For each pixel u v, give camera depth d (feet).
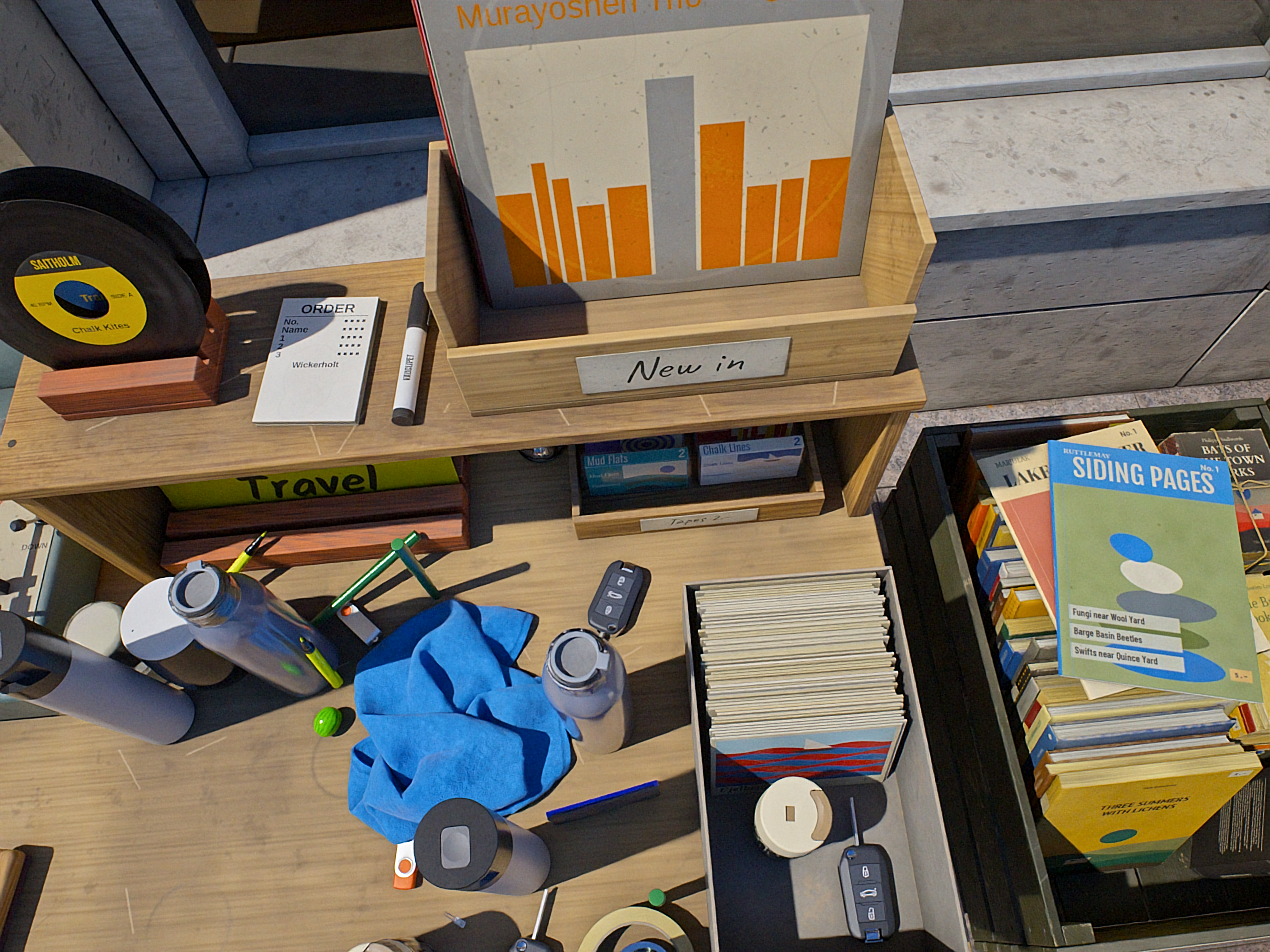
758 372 2.249
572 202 2.193
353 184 4.443
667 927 2.373
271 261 4.226
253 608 2.286
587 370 2.168
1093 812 2.979
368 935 2.459
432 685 2.651
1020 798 2.861
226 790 2.655
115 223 1.989
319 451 2.287
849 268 2.428
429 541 2.901
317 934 2.464
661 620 2.857
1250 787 3.236
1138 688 2.946
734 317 2.402
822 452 3.121
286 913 2.492
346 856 2.558
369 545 2.886
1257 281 5.018
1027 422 3.391
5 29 3.408
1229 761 2.832
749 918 2.439
